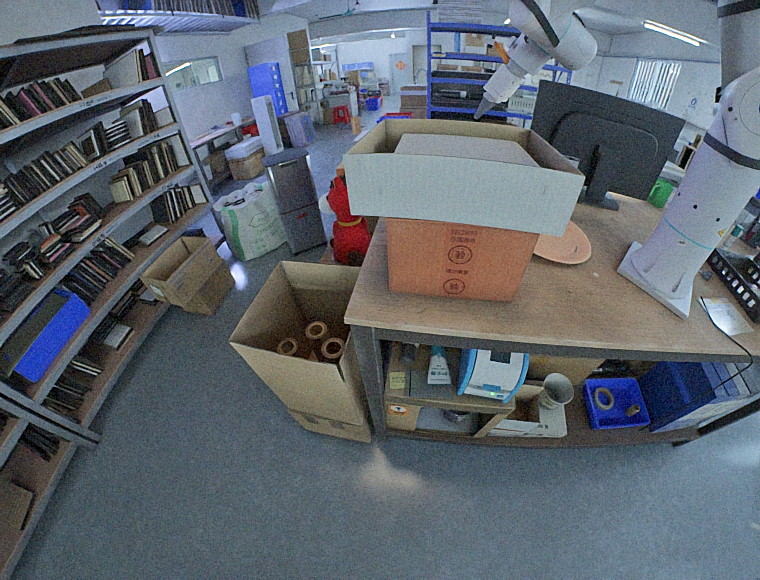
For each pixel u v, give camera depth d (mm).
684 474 638
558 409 796
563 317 370
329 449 1022
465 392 614
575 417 830
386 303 423
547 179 242
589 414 812
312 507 851
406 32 6012
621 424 758
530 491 804
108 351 1232
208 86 3265
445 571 649
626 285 403
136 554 623
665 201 612
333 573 670
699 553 403
